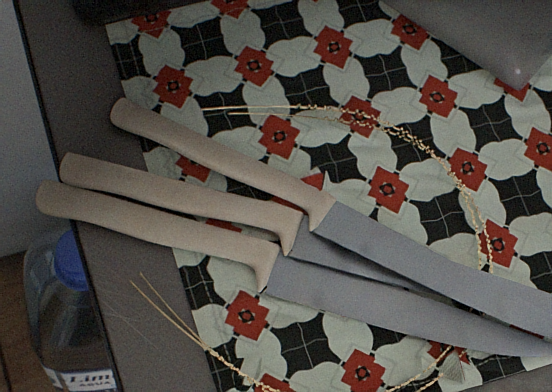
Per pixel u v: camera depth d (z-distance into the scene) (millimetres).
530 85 549
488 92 544
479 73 547
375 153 525
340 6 546
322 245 501
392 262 500
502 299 506
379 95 535
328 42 539
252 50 531
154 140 503
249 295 495
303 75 532
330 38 540
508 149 537
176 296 491
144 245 496
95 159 495
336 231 501
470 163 531
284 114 522
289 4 542
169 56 524
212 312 491
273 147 518
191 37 528
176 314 486
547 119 545
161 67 521
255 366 484
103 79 516
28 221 1397
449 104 539
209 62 526
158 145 509
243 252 493
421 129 532
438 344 503
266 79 528
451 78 544
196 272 495
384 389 493
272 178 503
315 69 534
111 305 486
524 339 506
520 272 519
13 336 1434
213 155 502
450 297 498
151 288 488
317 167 509
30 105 1161
